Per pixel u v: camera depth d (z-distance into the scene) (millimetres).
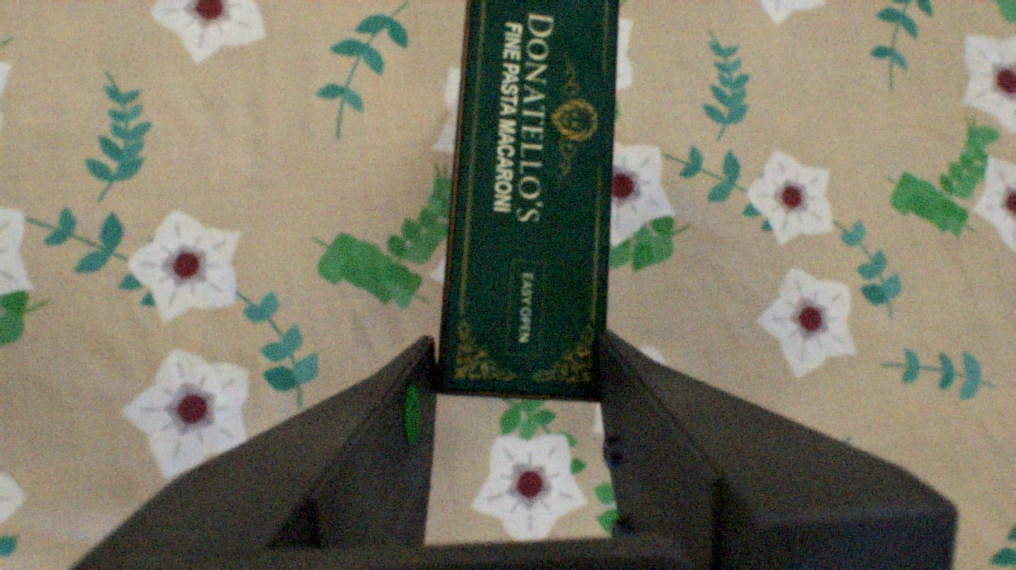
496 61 130
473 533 241
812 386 268
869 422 270
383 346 246
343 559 50
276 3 258
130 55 247
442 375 120
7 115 238
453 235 124
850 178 284
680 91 278
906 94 294
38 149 238
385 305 248
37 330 229
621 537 52
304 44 257
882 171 287
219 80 251
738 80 282
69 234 235
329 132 254
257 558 51
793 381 267
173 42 250
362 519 76
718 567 64
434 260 253
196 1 253
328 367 242
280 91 253
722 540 63
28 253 232
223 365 237
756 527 54
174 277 238
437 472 242
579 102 131
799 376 268
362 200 252
